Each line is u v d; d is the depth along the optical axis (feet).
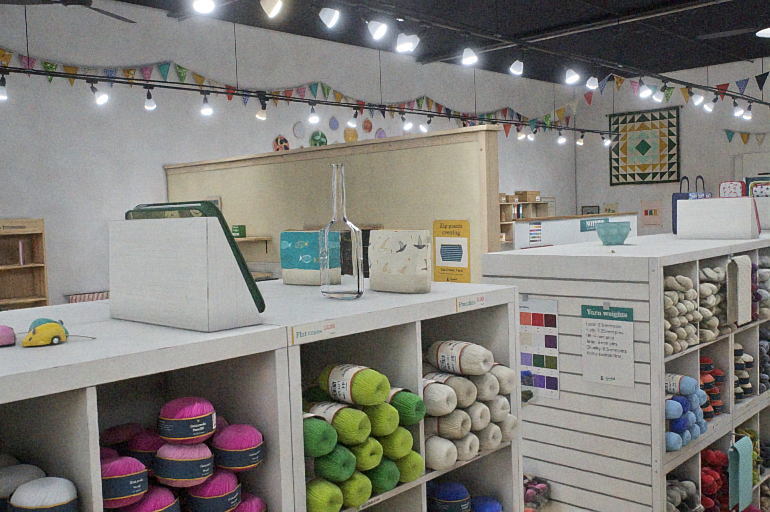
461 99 41.001
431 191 19.295
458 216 18.748
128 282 4.876
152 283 4.666
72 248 25.539
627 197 47.676
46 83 24.829
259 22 30.257
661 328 8.939
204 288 4.269
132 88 27.040
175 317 4.491
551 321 9.864
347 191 21.433
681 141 45.094
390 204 20.314
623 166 47.536
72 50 25.441
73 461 3.699
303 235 6.947
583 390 9.617
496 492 6.281
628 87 47.149
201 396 4.930
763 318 11.573
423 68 38.660
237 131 30.364
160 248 4.589
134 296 4.826
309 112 33.119
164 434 4.050
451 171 18.805
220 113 29.764
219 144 29.751
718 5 30.131
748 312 10.186
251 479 4.604
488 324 6.223
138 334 4.304
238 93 24.798
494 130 18.158
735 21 32.965
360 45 35.106
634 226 28.457
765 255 12.424
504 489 6.222
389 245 6.068
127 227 4.866
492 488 6.307
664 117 45.603
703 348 10.865
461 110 41.015
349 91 34.868
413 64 38.092
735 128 42.932
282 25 30.868
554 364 9.876
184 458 4.022
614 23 31.257
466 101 41.328
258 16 29.336
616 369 9.274
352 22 30.782
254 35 30.906
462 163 18.553
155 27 27.663
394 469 5.002
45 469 3.947
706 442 10.034
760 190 15.135
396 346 5.415
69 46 25.365
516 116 44.898
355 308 5.117
